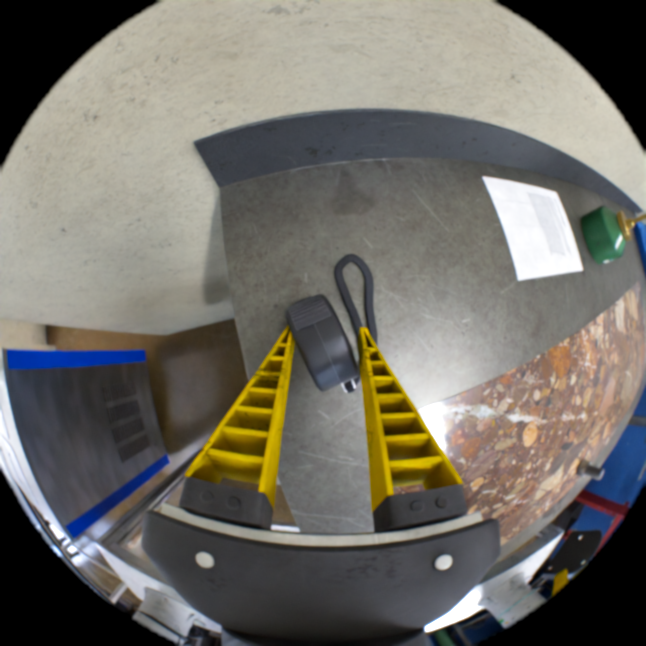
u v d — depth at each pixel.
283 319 0.204
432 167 0.225
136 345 1.013
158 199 0.198
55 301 0.272
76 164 0.092
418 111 0.154
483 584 0.220
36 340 0.841
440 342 0.208
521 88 0.097
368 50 0.092
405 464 0.080
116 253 0.255
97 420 0.544
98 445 0.504
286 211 0.212
